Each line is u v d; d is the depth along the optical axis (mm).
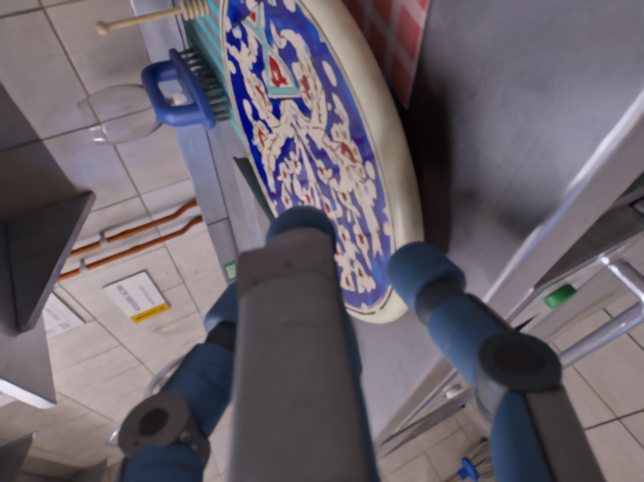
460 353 126
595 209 149
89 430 1708
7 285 693
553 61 116
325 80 195
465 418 2336
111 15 618
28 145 705
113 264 1026
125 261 1039
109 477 2147
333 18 165
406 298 155
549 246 159
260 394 64
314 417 60
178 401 124
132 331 1296
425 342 263
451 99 159
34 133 695
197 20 498
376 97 162
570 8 106
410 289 152
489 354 117
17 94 638
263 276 87
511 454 97
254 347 72
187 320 1406
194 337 1524
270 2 211
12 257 743
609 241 296
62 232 775
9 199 763
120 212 911
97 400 1539
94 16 608
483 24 132
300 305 77
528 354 114
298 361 67
